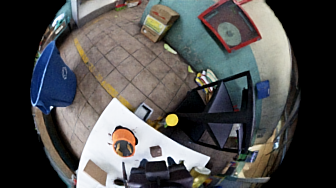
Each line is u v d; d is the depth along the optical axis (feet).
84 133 1.964
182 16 2.756
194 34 3.353
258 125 3.786
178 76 4.552
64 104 1.261
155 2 2.291
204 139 4.744
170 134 3.782
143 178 0.224
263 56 1.271
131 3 3.431
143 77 3.692
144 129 0.740
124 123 0.670
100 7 1.699
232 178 2.745
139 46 3.834
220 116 1.453
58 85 0.684
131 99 3.309
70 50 1.660
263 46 0.922
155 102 3.747
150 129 0.765
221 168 5.966
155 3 2.358
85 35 2.220
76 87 2.101
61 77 0.813
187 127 3.502
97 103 2.606
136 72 3.582
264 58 1.268
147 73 3.806
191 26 3.044
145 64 3.830
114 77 3.107
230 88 4.419
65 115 1.441
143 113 2.104
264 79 1.884
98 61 2.791
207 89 5.017
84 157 0.316
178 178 0.222
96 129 0.526
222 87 2.599
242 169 5.455
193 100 3.891
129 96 3.291
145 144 0.711
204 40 3.317
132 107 3.272
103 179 0.238
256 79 2.452
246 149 1.069
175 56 4.740
